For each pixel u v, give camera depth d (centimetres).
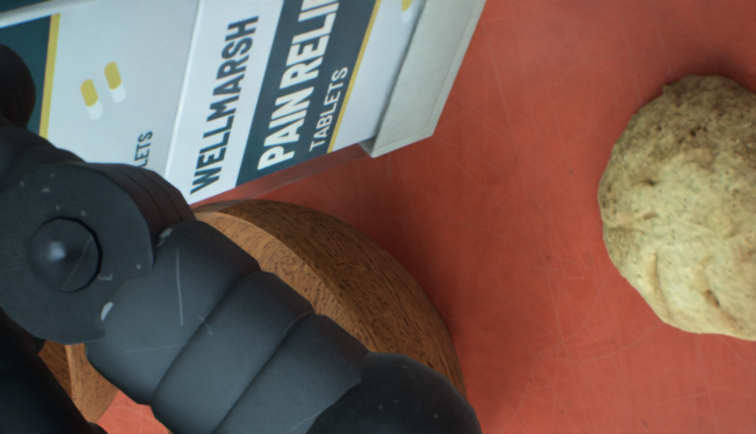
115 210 9.9
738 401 30.4
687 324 29.3
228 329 10.0
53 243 10.0
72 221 10.0
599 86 29.9
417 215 36.4
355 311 31.4
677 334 31.0
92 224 10.0
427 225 36.2
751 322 27.8
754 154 26.3
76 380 45.2
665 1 27.7
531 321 34.6
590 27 29.4
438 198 35.4
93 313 10.1
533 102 31.6
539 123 31.7
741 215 26.6
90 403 46.4
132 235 10.0
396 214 37.0
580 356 33.7
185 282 10.0
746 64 26.8
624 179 28.6
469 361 37.1
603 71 29.6
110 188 9.9
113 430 57.1
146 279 10.0
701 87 27.2
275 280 10.5
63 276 10.1
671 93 27.4
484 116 33.0
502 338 35.7
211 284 10.0
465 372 37.5
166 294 10.0
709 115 26.7
